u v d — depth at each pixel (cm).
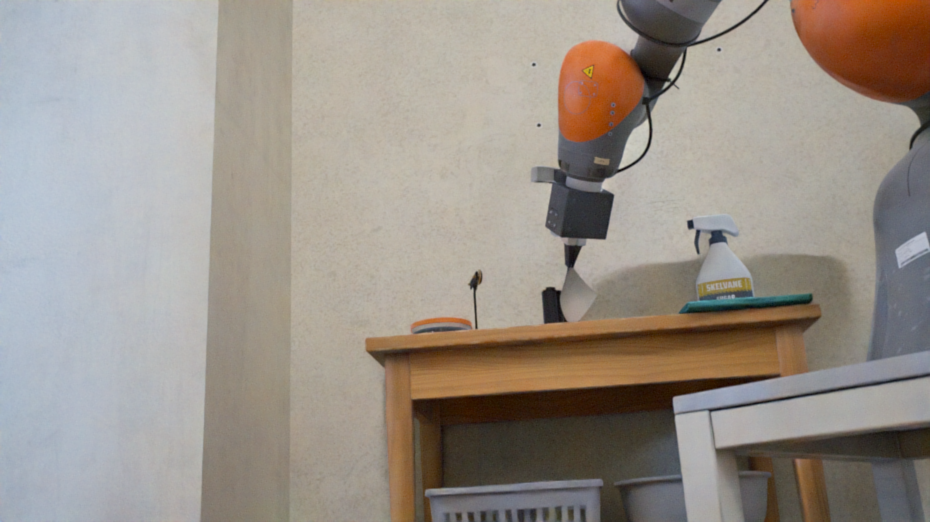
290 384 173.8
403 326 174.7
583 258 174.6
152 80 148.1
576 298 147.7
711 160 177.4
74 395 133.6
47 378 134.9
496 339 131.1
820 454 89.0
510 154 182.7
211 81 146.8
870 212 170.8
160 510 127.2
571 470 163.2
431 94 188.7
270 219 169.9
